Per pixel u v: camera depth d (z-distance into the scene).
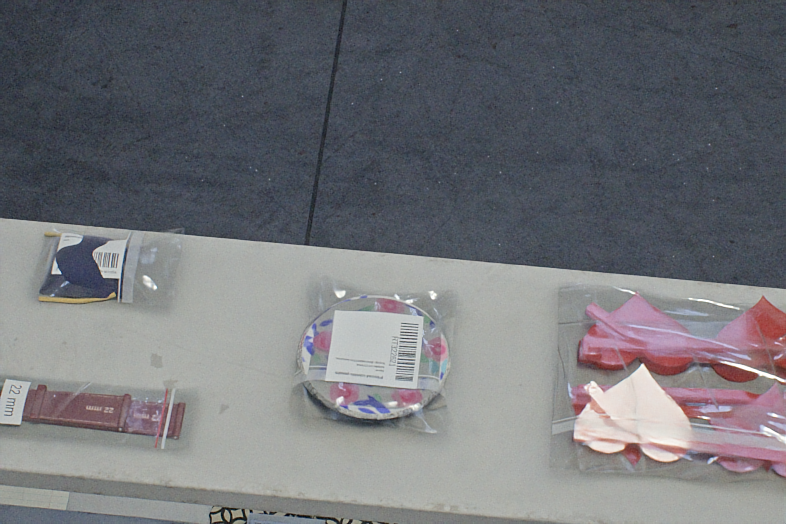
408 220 3.122
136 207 3.119
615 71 3.351
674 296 1.173
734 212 3.158
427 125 3.255
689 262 3.088
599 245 3.103
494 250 3.089
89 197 3.129
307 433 1.101
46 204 3.116
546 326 1.155
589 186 3.182
